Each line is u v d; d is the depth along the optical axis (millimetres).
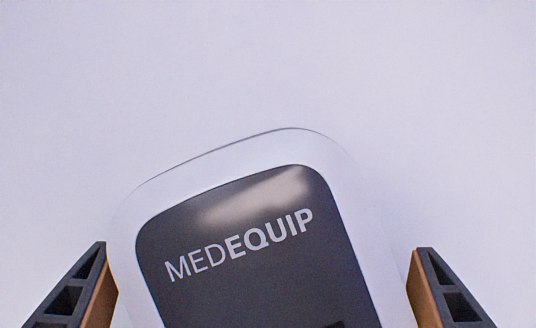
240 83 196
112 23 196
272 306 140
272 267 140
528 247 195
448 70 194
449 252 195
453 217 195
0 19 197
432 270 148
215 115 196
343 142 195
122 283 144
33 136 198
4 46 197
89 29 196
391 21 194
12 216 198
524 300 195
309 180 139
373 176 195
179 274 140
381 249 142
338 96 195
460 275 196
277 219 140
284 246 140
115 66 197
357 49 195
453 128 195
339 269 139
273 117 196
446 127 195
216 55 196
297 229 140
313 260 140
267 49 195
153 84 196
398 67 195
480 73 194
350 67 195
